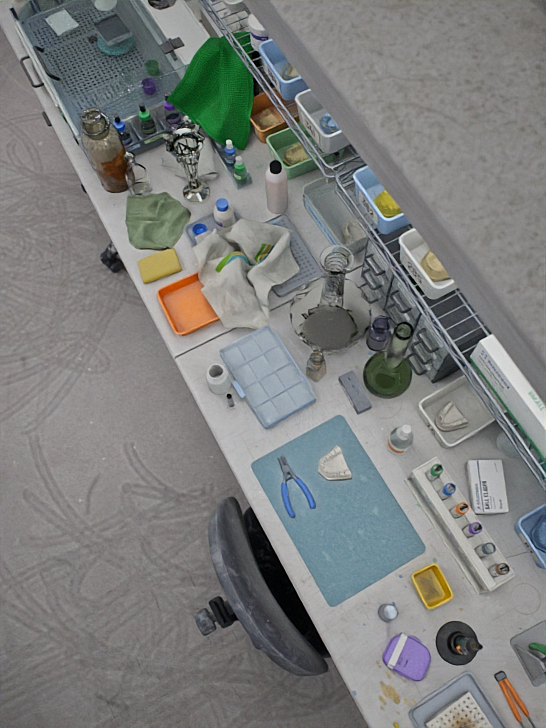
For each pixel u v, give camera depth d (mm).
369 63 481
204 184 1651
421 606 1276
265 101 1728
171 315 1524
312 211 1579
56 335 2437
